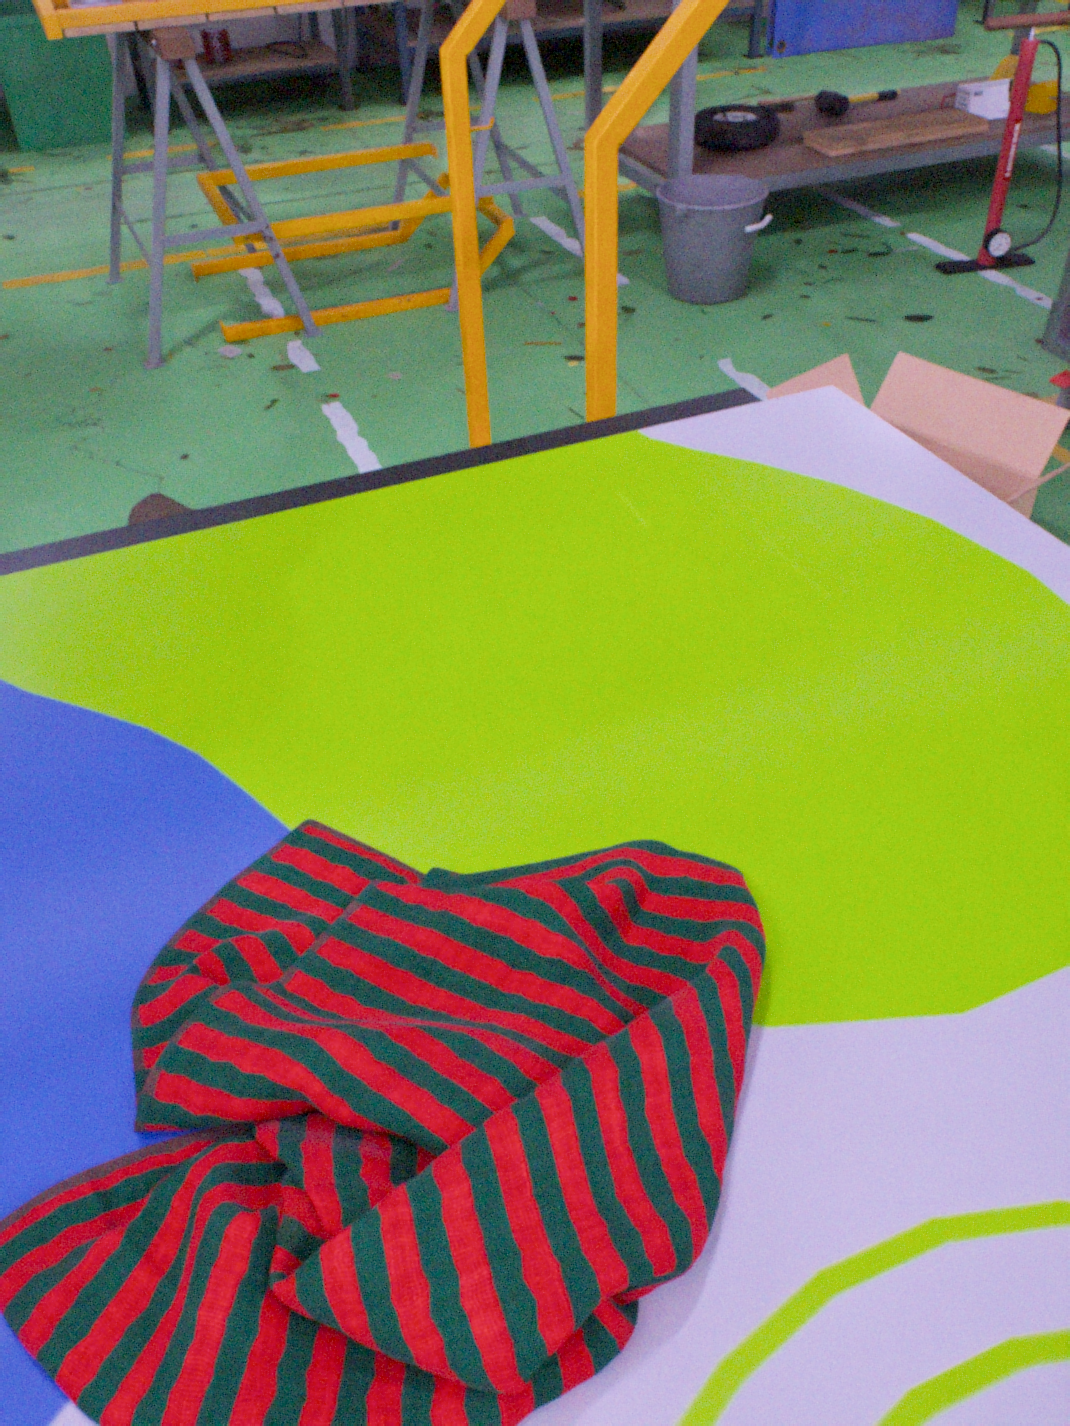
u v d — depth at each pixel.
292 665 0.591
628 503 0.700
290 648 0.602
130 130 4.657
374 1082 0.376
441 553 0.665
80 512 2.388
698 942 0.445
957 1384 0.329
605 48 5.493
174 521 0.708
